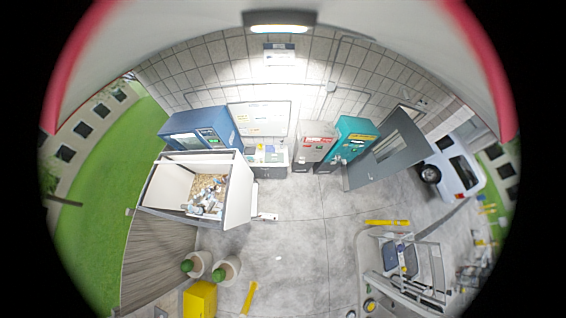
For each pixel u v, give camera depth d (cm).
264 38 61.6
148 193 84.4
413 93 80.9
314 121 143.5
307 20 22.8
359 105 114.9
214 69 80.9
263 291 127.1
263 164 178.1
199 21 20.1
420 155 72.9
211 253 160.4
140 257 57.5
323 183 248.8
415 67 55.4
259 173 215.4
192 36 43.6
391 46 37.4
